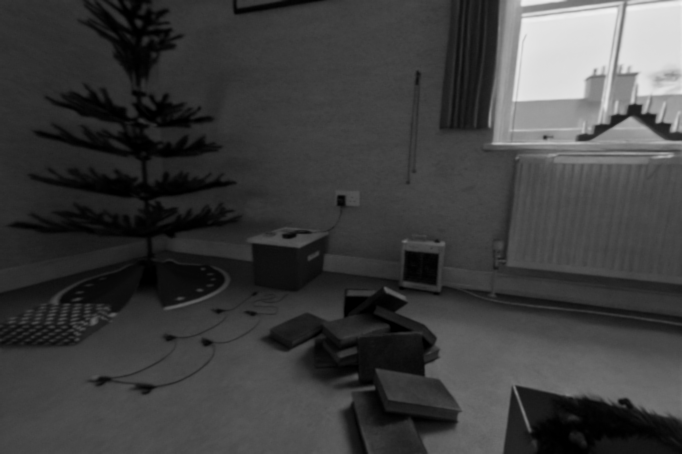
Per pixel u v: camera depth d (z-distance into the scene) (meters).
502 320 1.262
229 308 1.302
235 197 2.028
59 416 0.705
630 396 0.827
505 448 0.567
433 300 1.453
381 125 1.666
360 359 0.847
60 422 0.689
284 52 1.781
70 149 1.640
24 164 1.464
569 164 1.348
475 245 1.600
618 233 1.330
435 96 1.561
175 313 1.241
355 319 1.024
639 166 1.277
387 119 1.651
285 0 1.712
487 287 1.596
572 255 1.393
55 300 1.323
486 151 1.523
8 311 1.218
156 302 1.342
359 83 1.671
